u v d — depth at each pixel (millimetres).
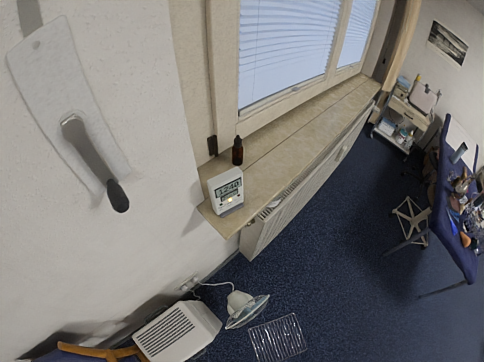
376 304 991
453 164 967
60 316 289
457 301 754
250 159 583
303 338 917
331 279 1144
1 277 115
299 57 547
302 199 972
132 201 312
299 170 563
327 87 837
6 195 113
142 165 283
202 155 542
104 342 641
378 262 1182
